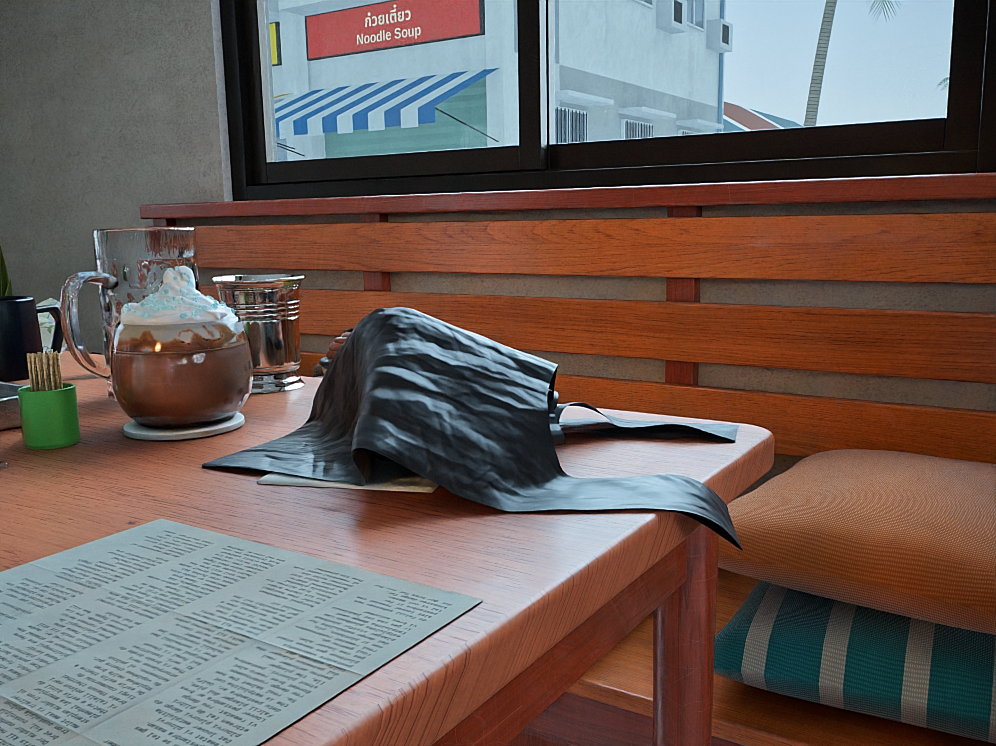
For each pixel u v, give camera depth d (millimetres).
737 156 1326
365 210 1565
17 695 308
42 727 288
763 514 898
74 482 565
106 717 293
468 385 541
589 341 1377
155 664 328
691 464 581
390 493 531
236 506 512
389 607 372
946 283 1145
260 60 1773
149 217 1883
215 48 1787
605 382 1373
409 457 496
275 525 478
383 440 497
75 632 355
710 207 1294
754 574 892
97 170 2045
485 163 1529
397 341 553
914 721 818
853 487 899
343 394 629
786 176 1251
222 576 408
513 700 455
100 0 1948
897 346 1141
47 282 2221
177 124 1877
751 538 885
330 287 1716
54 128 2108
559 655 493
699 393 1294
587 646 522
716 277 1255
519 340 1445
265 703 300
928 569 785
